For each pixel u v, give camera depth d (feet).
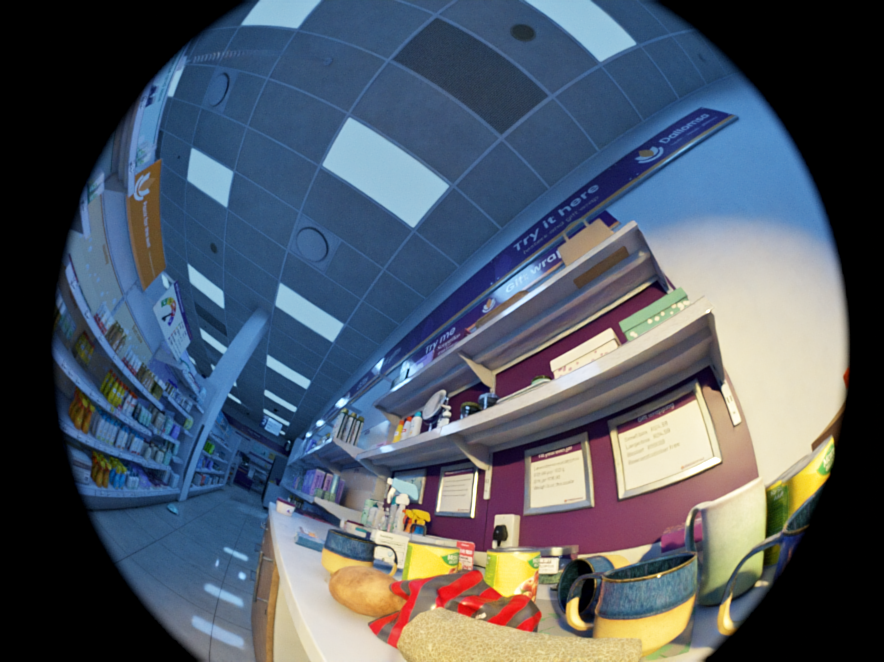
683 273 1.900
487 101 4.181
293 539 1.275
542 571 1.217
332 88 3.784
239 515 8.825
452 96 4.158
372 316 10.528
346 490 5.628
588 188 4.193
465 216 6.868
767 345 0.818
